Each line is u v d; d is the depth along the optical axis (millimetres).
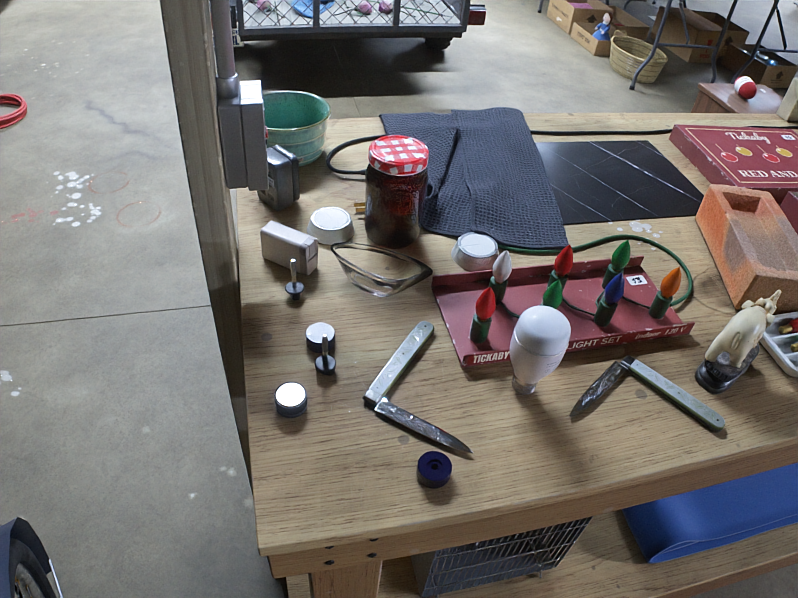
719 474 644
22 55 3279
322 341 590
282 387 579
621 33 3966
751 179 939
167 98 2930
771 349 675
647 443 580
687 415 609
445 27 2790
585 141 1048
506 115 1066
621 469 556
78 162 2441
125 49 3399
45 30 3598
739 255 741
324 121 879
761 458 645
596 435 585
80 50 3365
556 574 1048
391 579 1025
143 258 2014
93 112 2783
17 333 1716
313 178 892
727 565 1071
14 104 2812
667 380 632
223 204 636
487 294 618
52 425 1493
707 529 1077
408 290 724
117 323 1782
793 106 1198
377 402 588
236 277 711
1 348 1667
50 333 1728
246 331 655
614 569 1059
